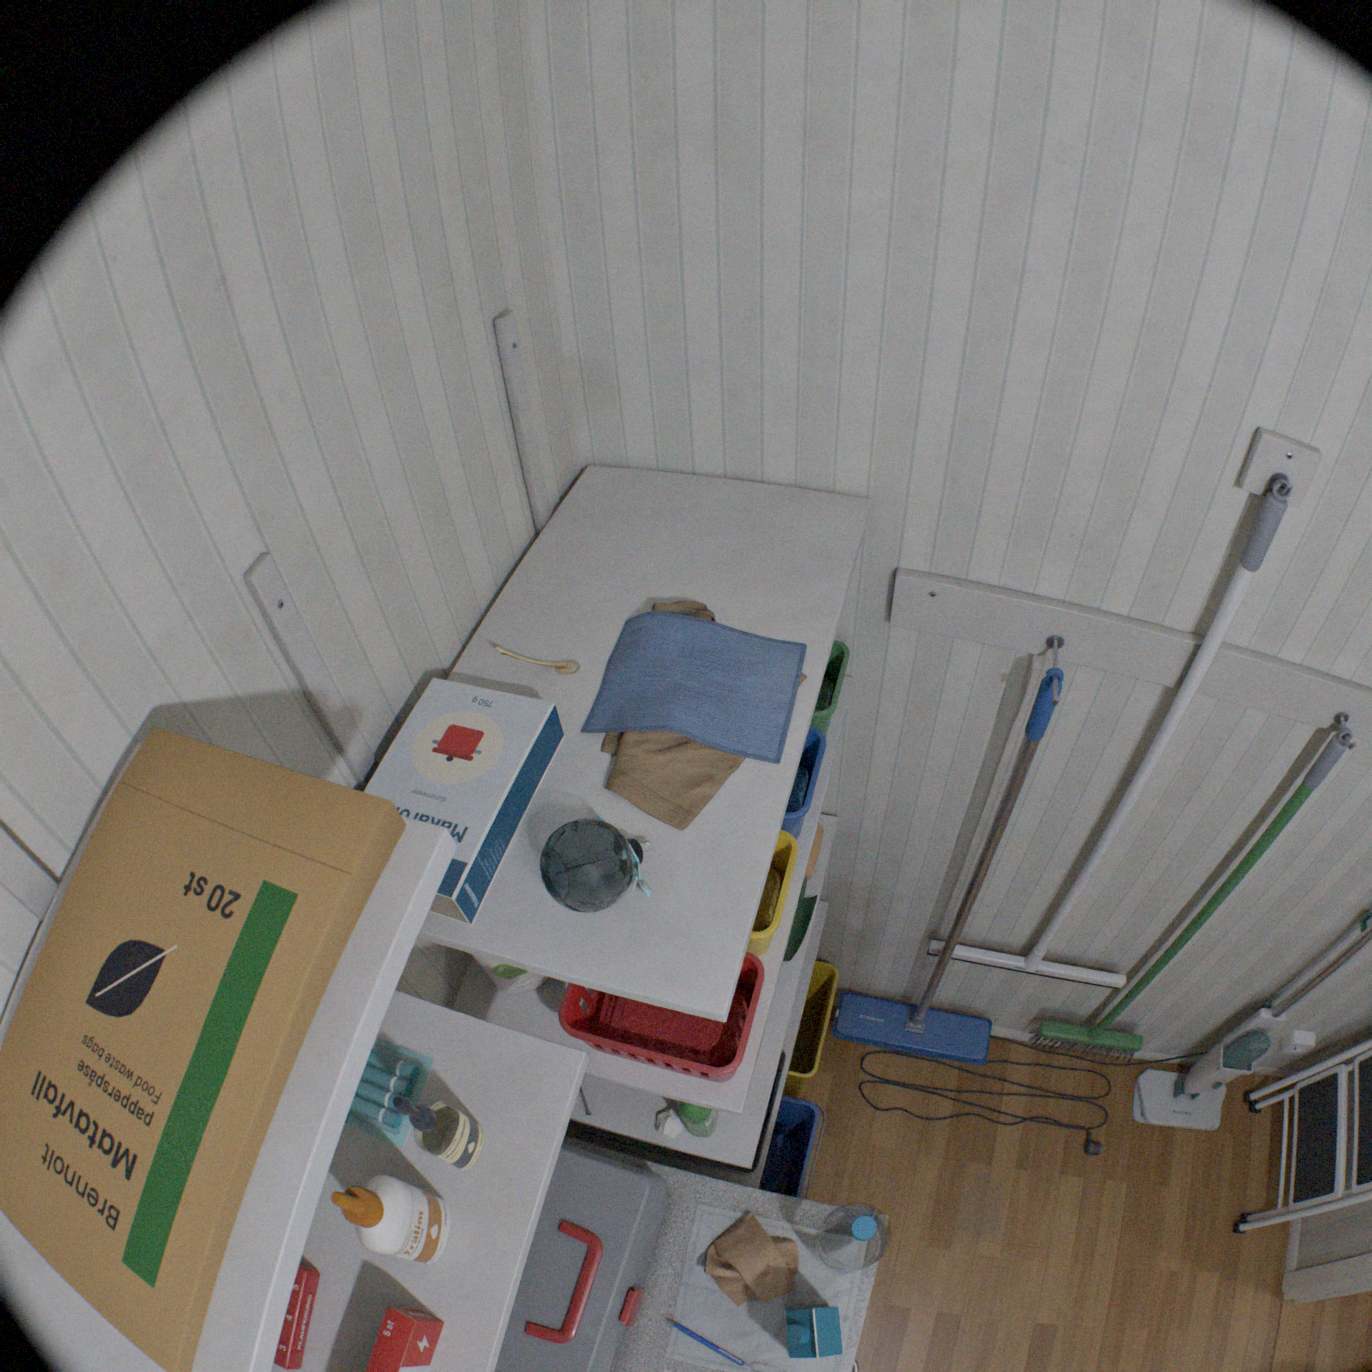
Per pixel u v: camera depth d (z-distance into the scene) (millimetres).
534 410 861
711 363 867
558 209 718
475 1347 515
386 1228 472
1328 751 1028
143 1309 222
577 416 960
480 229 626
